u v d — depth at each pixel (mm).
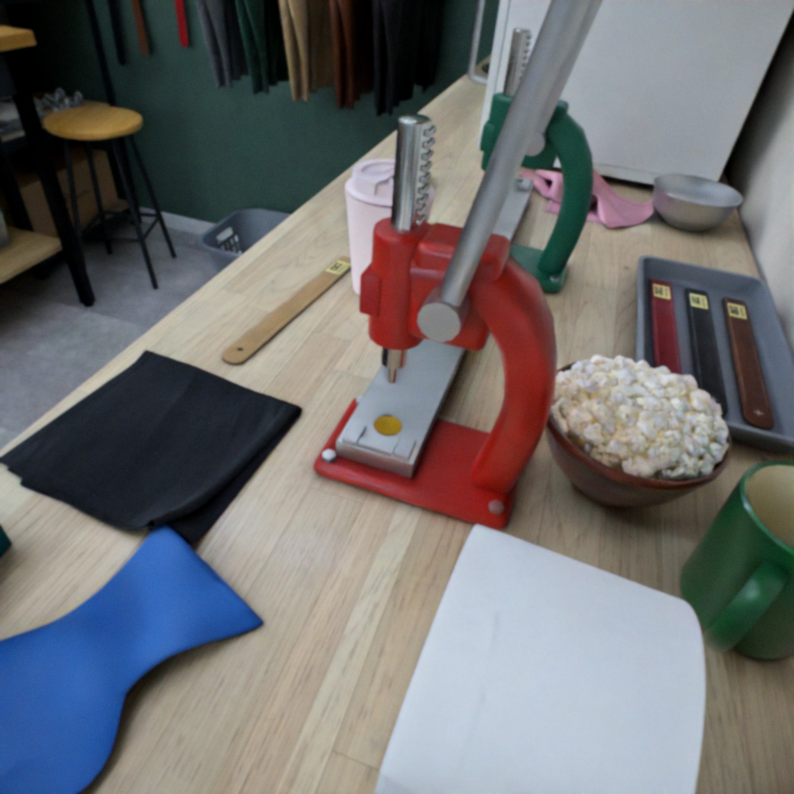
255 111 2260
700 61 834
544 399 353
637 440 373
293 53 1576
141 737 292
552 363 346
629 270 732
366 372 534
